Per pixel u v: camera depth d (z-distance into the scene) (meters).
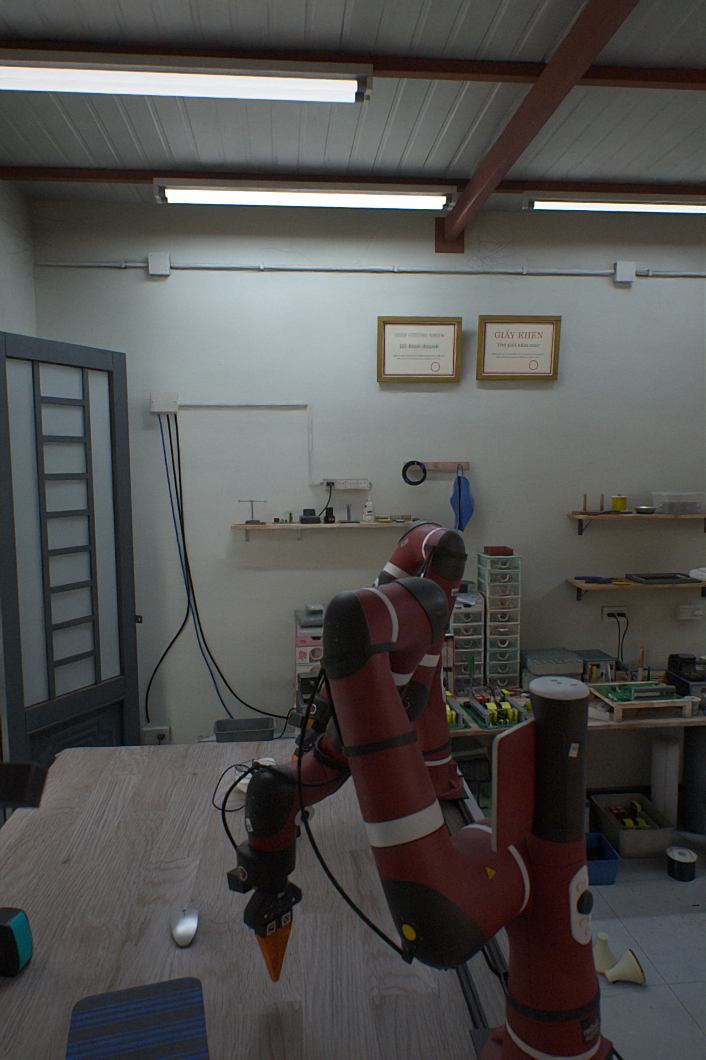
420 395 3.393
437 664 1.991
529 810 0.999
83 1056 1.143
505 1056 1.057
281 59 2.035
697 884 3.045
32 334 3.151
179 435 3.308
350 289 3.316
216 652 3.421
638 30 1.954
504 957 1.338
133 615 3.165
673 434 3.526
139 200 3.171
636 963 2.445
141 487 3.315
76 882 1.624
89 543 2.957
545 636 3.565
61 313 3.209
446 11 1.861
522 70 2.099
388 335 3.314
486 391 3.420
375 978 1.313
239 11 1.854
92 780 2.152
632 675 3.294
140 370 3.264
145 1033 1.188
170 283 3.240
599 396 3.473
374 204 2.968
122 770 2.221
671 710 3.032
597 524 3.535
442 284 3.353
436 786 1.979
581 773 0.990
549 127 2.510
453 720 2.885
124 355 3.060
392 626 1.017
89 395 2.939
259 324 3.293
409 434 3.406
